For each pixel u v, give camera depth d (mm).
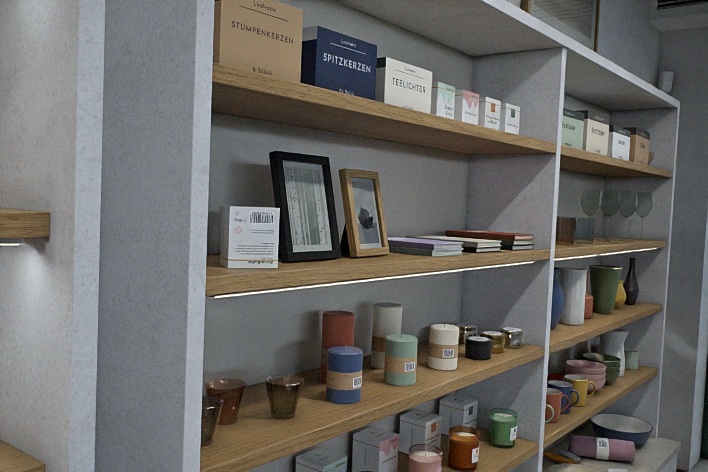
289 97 1056
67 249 712
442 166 1959
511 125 1866
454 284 2060
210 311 1317
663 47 3658
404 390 1421
